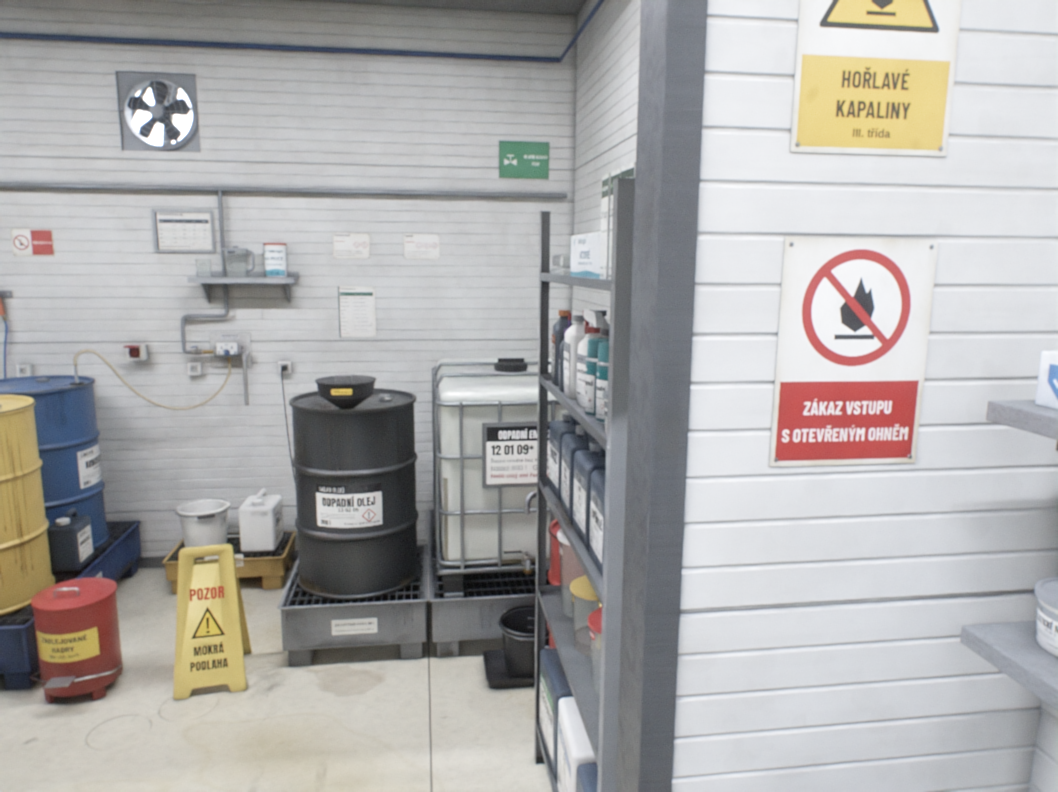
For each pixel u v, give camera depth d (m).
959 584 1.066
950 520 1.046
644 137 0.963
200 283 4.104
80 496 3.887
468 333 4.509
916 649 1.075
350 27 4.129
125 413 4.316
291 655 3.394
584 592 2.212
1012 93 0.951
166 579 4.089
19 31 3.915
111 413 4.305
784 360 0.969
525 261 4.482
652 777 1.044
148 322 4.248
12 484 3.238
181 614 3.168
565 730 2.229
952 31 0.925
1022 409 0.883
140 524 4.436
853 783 1.100
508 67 4.279
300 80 4.141
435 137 4.290
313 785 2.637
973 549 1.059
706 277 0.937
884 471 1.021
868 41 0.913
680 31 0.876
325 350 4.410
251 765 2.739
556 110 4.356
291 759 2.774
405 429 3.454
